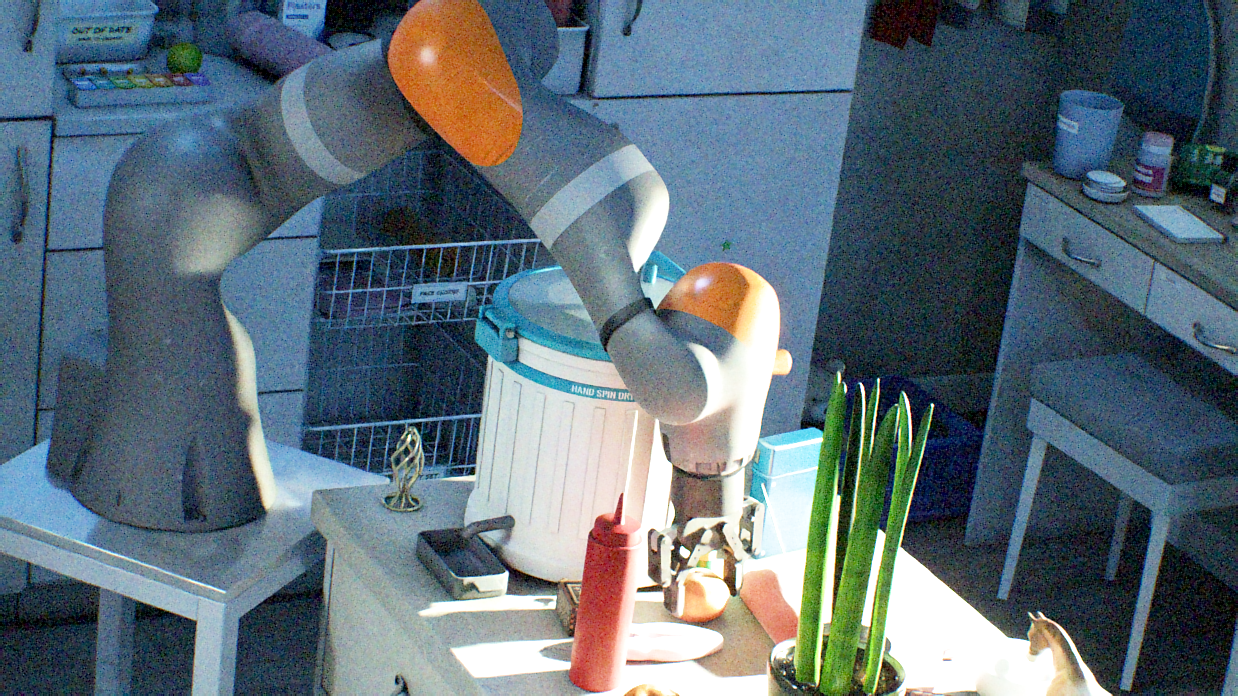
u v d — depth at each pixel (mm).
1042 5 5706
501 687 2990
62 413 3433
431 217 5485
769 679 2837
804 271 5259
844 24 5093
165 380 3320
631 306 2980
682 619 3178
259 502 3415
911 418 5890
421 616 3111
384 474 5071
